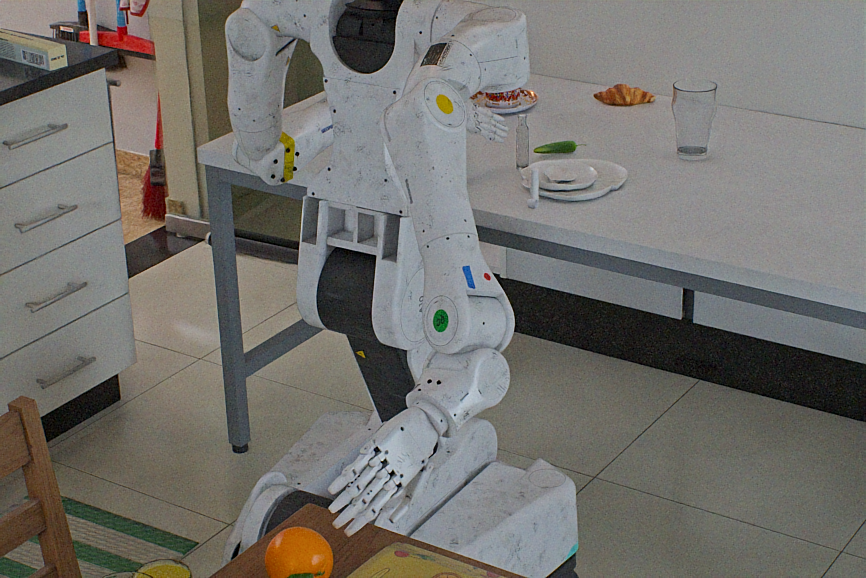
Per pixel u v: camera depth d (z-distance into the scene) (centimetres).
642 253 299.7
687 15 366.7
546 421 392.7
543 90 382.5
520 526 285.0
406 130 222.3
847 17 346.6
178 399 406.7
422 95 221.5
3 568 340.7
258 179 346.8
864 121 353.0
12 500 365.6
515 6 390.5
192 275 474.8
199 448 384.6
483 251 439.1
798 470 369.9
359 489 204.8
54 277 368.6
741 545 343.2
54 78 350.0
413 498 213.0
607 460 375.7
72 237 370.7
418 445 209.0
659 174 331.4
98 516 358.0
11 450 218.4
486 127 326.2
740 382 403.7
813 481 365.5
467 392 210.2
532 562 288.9
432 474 285.9
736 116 362.8
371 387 289.7
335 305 269.7
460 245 216.0
